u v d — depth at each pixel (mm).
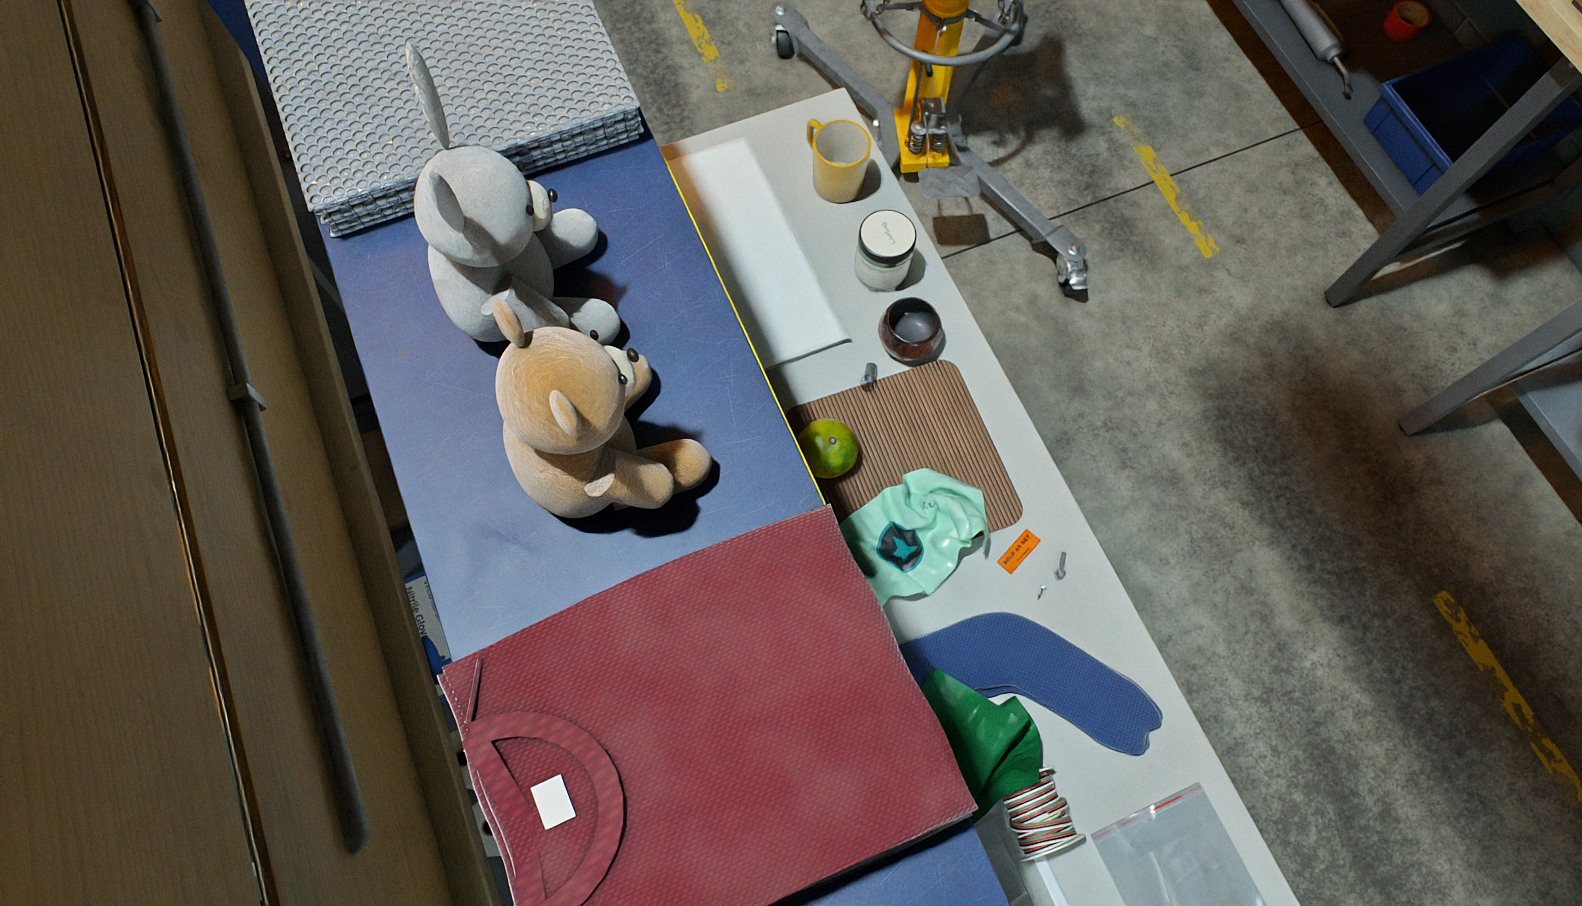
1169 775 1219
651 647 682
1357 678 2168
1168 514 2295
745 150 1528
